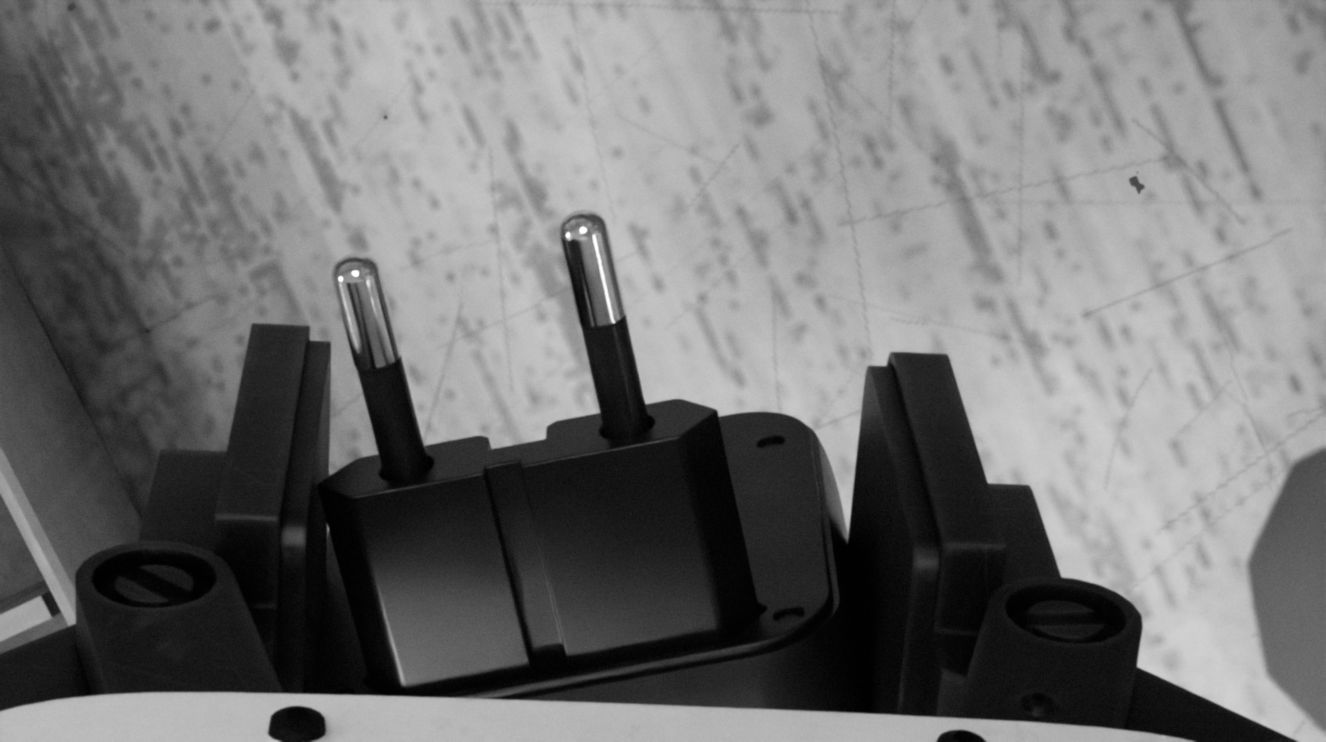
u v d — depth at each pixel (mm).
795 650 257
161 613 229
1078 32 348
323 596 281
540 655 260
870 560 270
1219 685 362
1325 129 343
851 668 261
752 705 257
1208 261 350
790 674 257
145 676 220
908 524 248
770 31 359
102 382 397
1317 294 348
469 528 254
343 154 379
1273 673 57
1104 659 232
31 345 388
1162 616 362
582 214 246
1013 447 362
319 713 201
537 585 257
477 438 258
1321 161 344
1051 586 243
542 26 367
